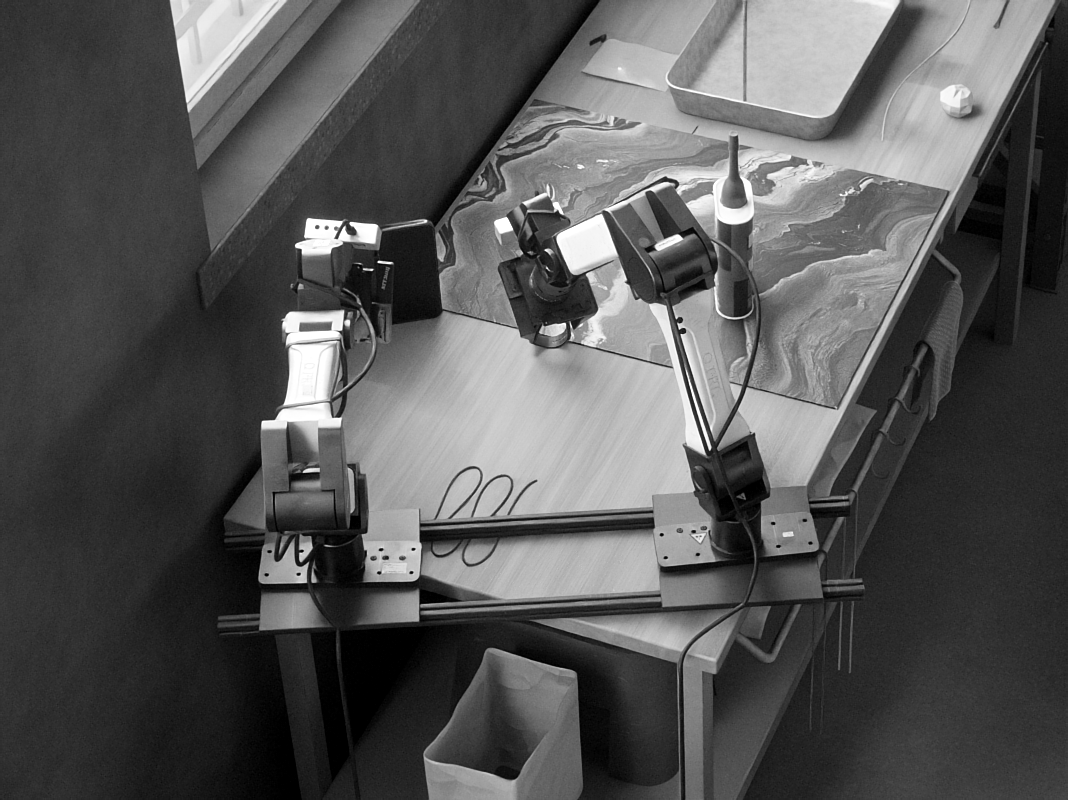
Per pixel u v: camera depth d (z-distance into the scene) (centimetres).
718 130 400.8
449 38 381.0
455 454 350.9
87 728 327.6
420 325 370.7
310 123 347.2
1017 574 434.0
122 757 338.3
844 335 364.3
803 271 374.8
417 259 364.2
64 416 304.4
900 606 430.1
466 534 338.6
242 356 343.2
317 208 353.6
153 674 340.9
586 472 347.2
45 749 318.8
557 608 326.8
